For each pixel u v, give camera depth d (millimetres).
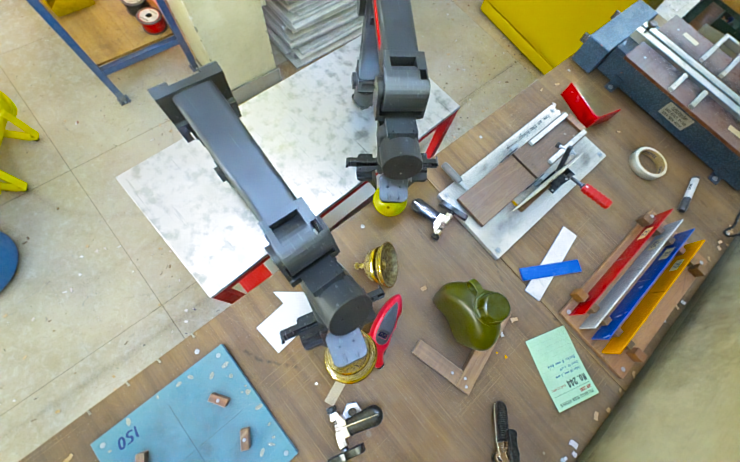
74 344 1294
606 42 956
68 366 1268
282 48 1839
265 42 1570
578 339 749
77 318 1325
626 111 1003
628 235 846
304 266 392
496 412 654
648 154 950
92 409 589
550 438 672
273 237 368
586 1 1697
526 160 850
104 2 1594
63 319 1317
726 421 537
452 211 780
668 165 954
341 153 886
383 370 673
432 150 1202
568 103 976
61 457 562
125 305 1363
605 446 663
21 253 1376
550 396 700
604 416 701
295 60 1875
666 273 807
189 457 575
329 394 646
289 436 615
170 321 1365
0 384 1222
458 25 2158
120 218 1475
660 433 602
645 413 660
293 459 604
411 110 468
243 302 681
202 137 382
